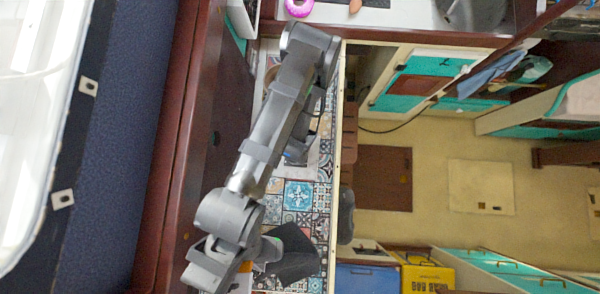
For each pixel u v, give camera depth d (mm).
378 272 973
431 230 1471
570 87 1044
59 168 213
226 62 474
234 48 514
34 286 200
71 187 225
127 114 286
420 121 1582
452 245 1459
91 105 240
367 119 1583
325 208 665
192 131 348
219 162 473
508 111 1313
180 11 373
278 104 271
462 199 1501
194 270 251
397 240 1462
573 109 1027
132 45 287
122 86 276
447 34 675
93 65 239
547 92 1099
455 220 1482
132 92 292
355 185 1514
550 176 1526
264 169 259
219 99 452
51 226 210
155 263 314
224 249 279
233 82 522
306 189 673
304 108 425
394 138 1563
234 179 249
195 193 370
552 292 812
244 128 628
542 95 1122
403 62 861
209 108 399
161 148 339
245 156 261
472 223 1479
